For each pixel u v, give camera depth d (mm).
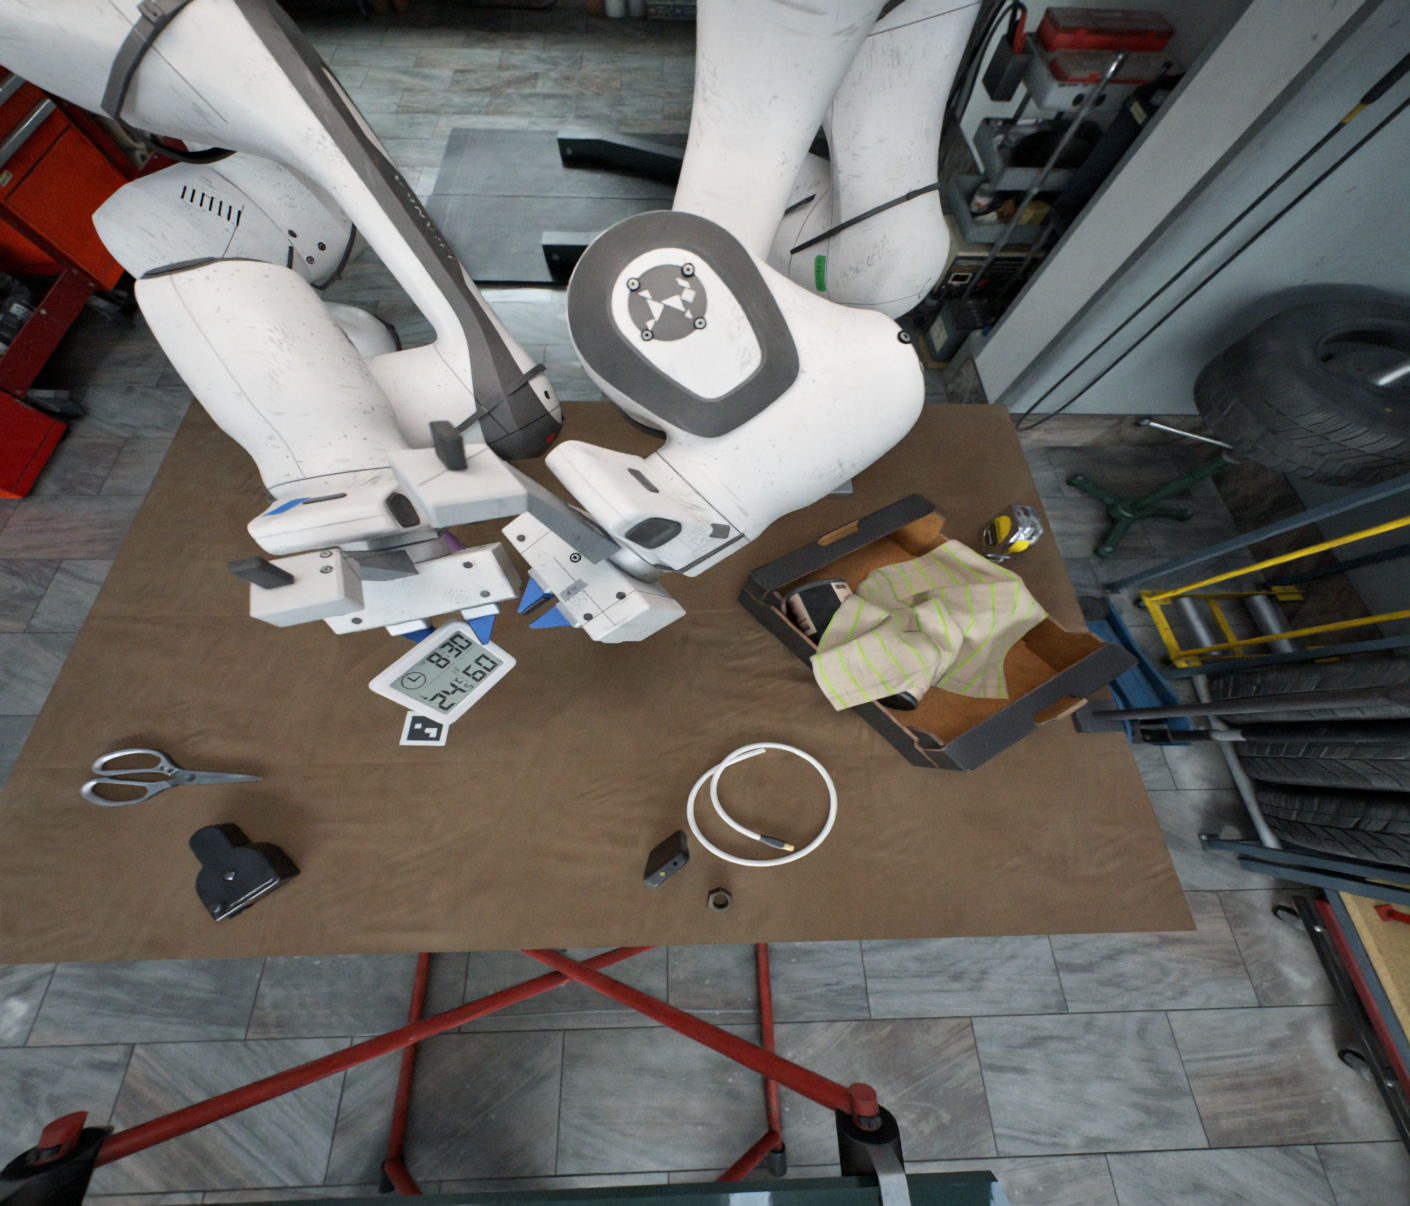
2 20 180
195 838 544
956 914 556
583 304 196
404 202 242
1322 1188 1052
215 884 523
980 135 1592
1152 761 1393
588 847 573
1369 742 970
